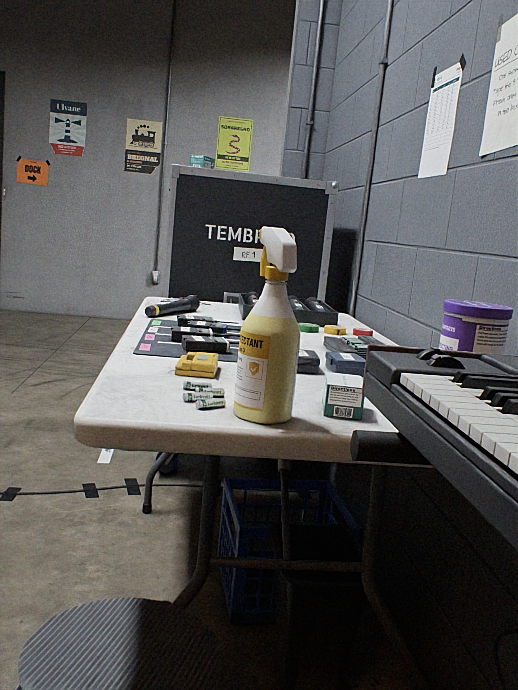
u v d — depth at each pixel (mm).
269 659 1591
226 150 6250
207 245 2445
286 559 1252
